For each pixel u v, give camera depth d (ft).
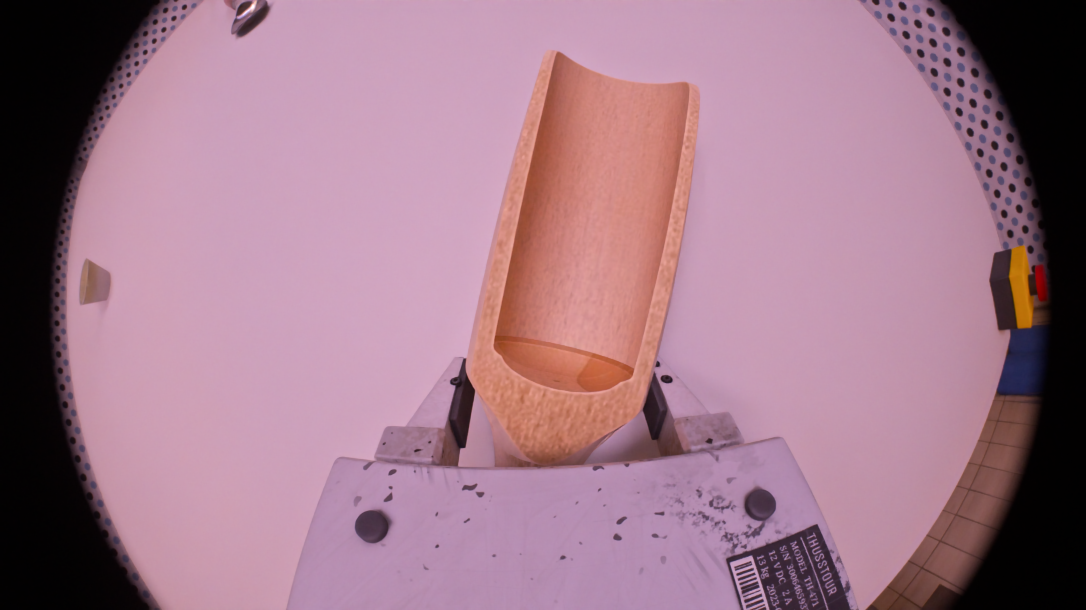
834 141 0.473
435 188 0.451
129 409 0.401
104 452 0.372
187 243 0.442
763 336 0.438
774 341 0.438
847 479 0.418
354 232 0.445
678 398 0.290
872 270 0.451
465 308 0.437
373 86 0.469
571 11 0.487
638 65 0.475
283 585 0.385
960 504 1.154
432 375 0.429
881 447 0.422
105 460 0.369
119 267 0.436
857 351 0.438
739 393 0.431
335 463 0.186
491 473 0.190
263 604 0.374
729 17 0.498
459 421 0.292
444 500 0.173
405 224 0.446
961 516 1.048
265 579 0.384
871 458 0.421
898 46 0.546
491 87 0.468
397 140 0.458
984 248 0.474
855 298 0.446
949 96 0.455
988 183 0.454
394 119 0.462
